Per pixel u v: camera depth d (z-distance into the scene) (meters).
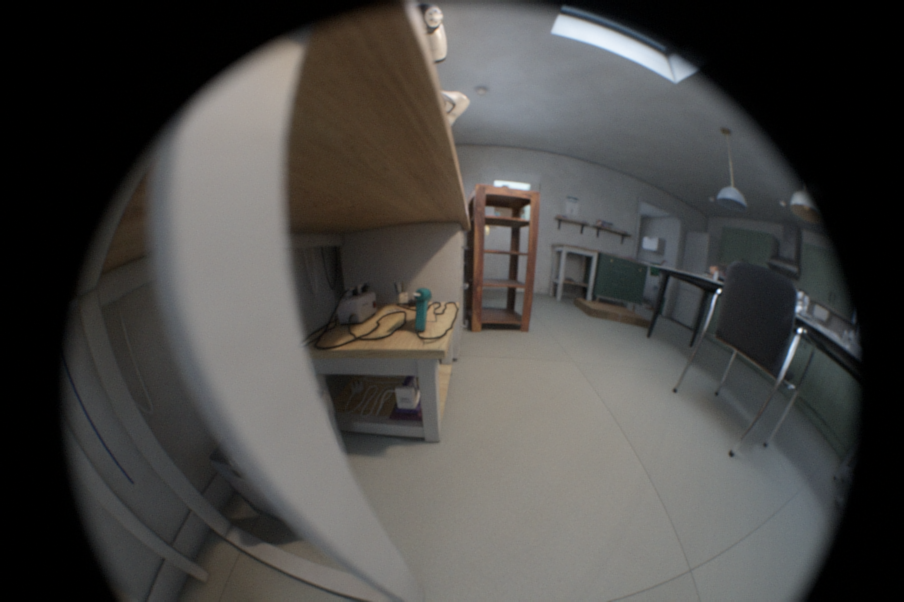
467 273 1.789
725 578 0.228
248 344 0.056
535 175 2.410
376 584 0.159
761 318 0.417
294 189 0.235
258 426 0.063
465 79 0.792
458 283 1.033
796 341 0.249
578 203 2.572
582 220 2.721
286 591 0.311
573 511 0.532
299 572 0.347
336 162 0.190
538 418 0.864
